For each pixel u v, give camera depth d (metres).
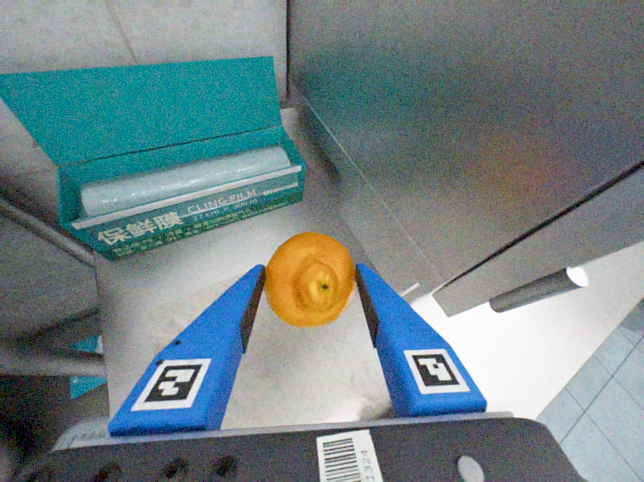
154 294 0.332
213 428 0.078
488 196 0.179
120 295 0.324
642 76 0.104
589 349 0.392
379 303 0.122
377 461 0.060
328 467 0.059
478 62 0.156
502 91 0.150
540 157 0.144
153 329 0.308
